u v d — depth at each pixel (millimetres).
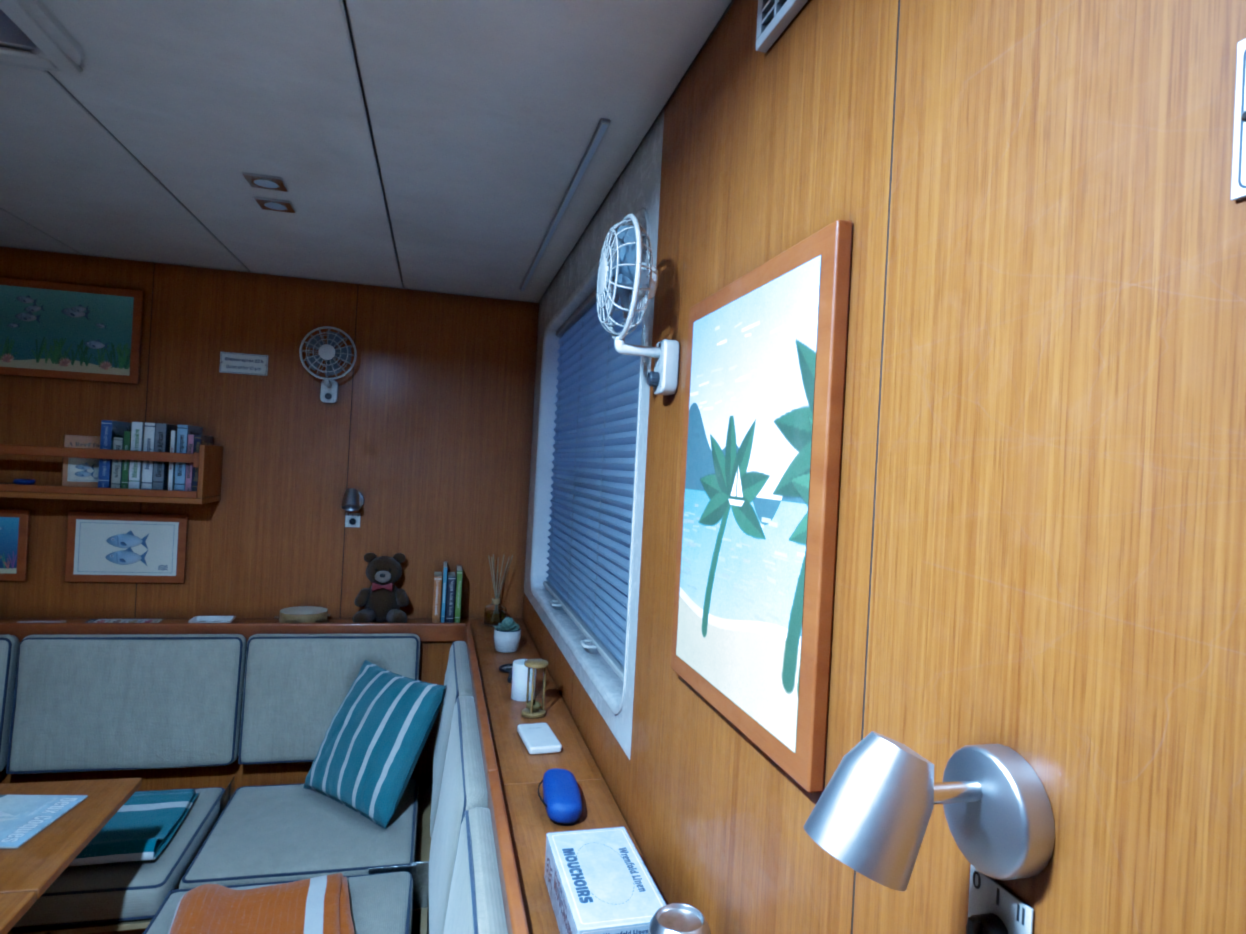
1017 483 442
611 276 1044
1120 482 375
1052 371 421
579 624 1906
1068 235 415
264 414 2573
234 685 2305
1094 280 396
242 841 1914
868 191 618
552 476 2572
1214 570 327
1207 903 322
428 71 1160
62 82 1254
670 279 1157
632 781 1218
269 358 2576
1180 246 350
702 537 910
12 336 2368
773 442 730
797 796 681
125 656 2234
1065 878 394
